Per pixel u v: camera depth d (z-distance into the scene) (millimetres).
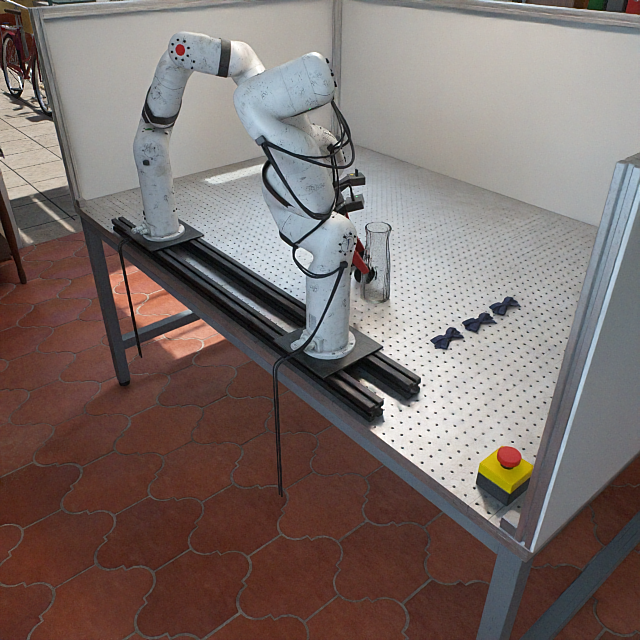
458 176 2398
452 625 1727
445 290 1678
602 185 1967
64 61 1980
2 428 2398
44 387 2611
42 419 2442
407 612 1762
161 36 2148
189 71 1633
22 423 2422
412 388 1285
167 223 1820
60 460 2256
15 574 1860
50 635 1701
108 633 1706
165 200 1783
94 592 1811
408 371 1308
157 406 2508
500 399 1294
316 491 2133
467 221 2067
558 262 1817
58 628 1718
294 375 1375
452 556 1915
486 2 2020
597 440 944
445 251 1878
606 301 723
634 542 1697
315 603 1782
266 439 2349
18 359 2778
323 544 1952
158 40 2147
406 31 2346
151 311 3123
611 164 1921
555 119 2010
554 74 1960
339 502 2093
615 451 1048
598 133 1918
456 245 1913
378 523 2021
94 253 2269
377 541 1961
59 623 1730
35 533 1986
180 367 2729
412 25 2315
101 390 2594
